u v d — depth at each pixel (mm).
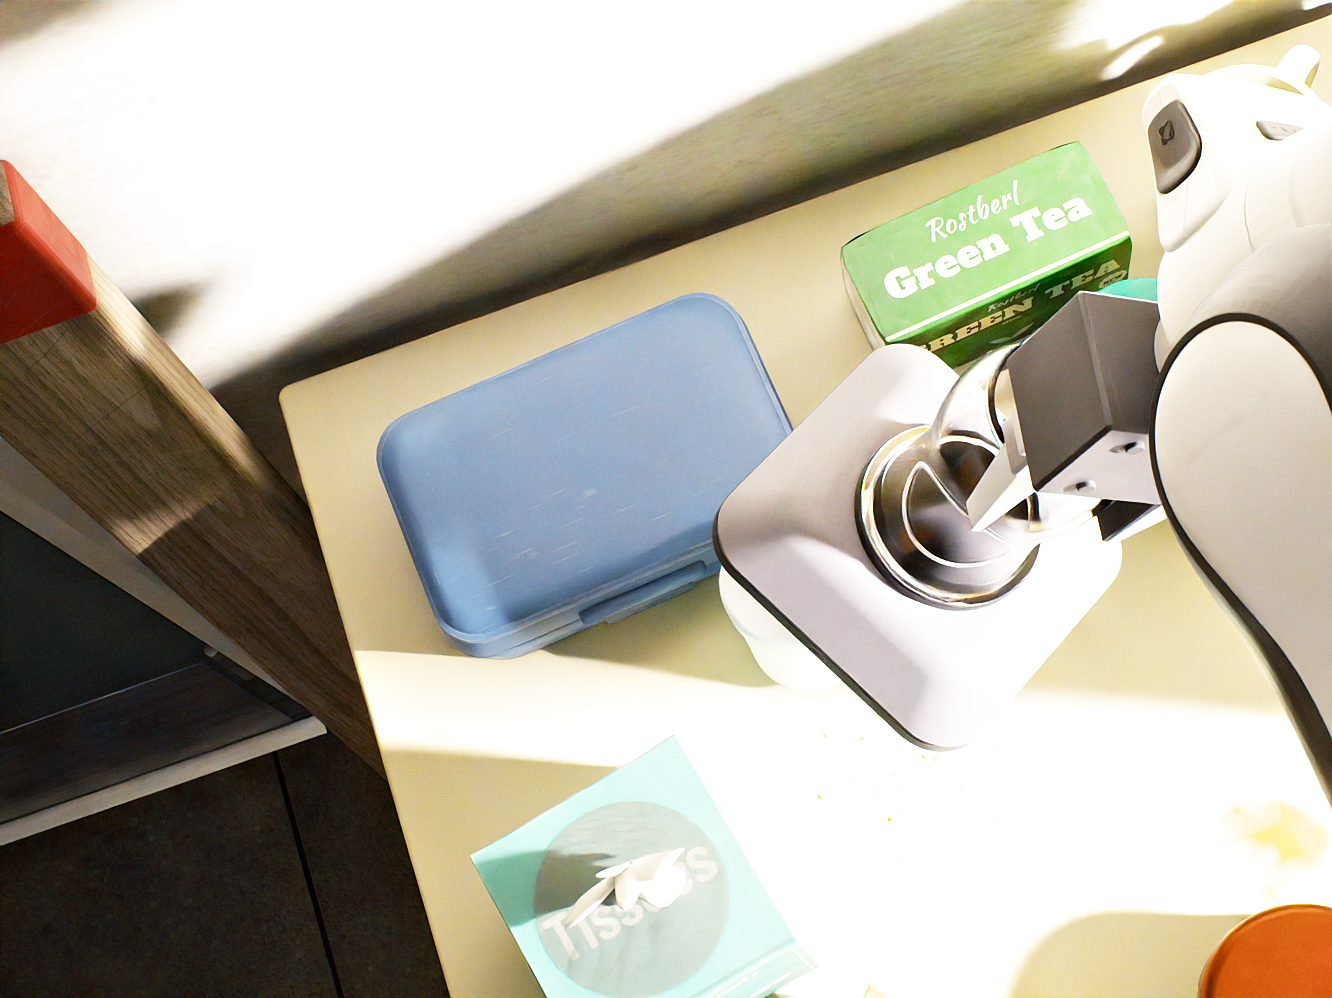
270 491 1307
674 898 1058
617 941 1069
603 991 1063
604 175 1218
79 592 1558
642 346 1204
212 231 1142
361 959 1960
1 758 1848
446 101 1095
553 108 1133
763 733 1213
